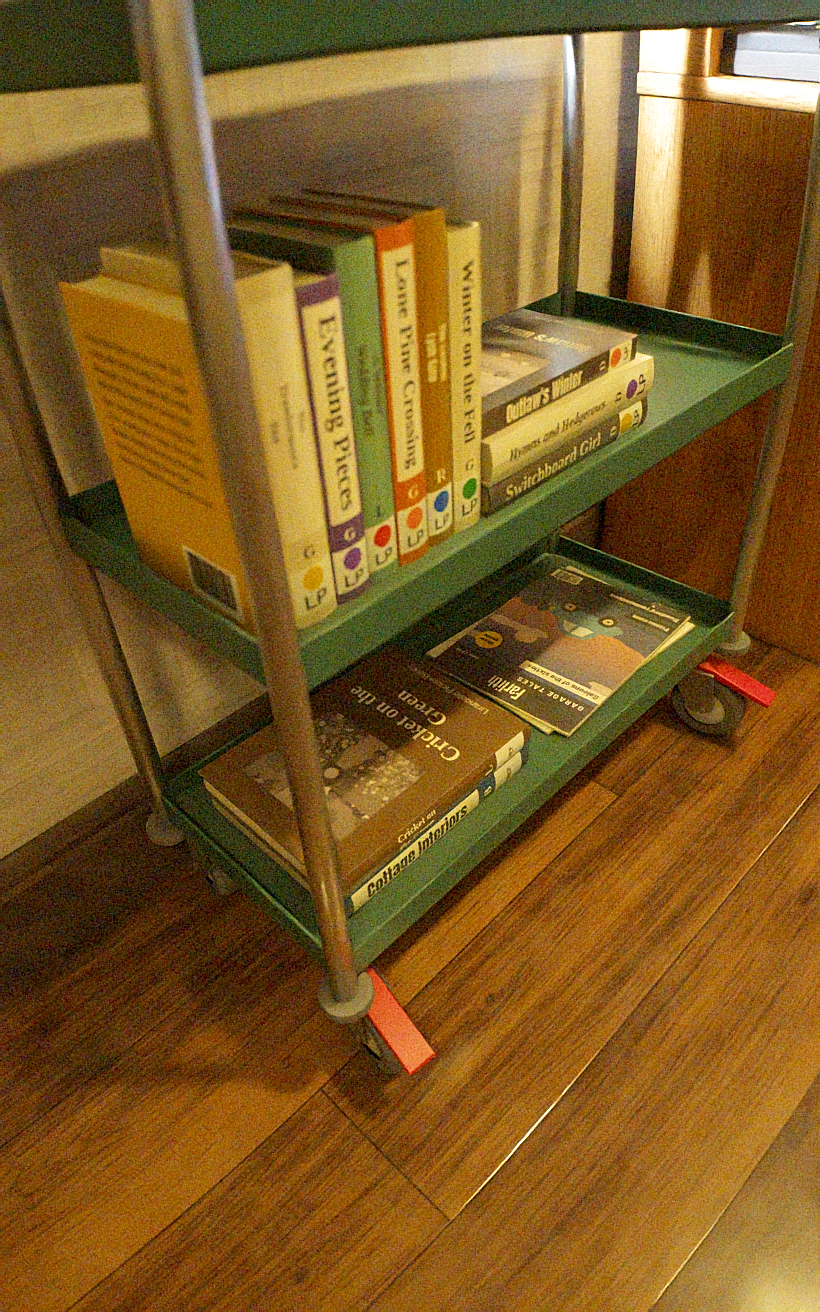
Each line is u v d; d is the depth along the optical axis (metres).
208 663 0.986
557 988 0.917
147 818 0.995
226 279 0.381
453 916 0.993
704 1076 0.834
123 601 0.869
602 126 1.074
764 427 1.170
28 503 0.755
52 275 0.685
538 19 0.448
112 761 0.947
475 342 0.600
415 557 0.651
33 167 0.635
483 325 0.796
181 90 0.328
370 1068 0.864
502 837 0.870
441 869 0.807
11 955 0.935
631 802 1.108
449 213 0.958
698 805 1.098
